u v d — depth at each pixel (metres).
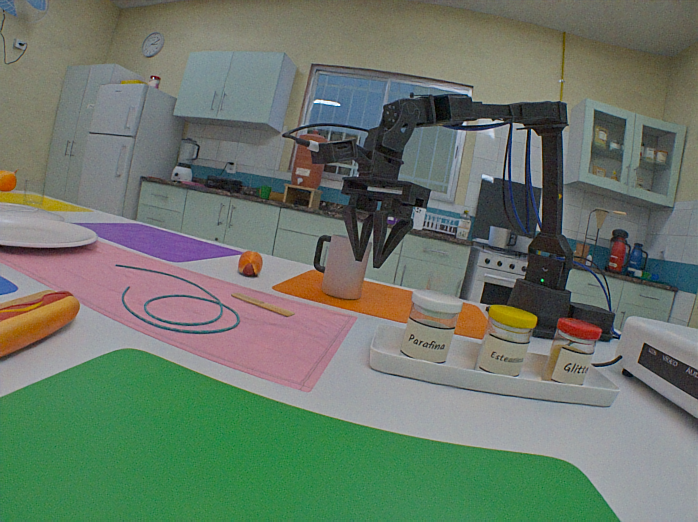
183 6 3.199
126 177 2.591
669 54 2.262
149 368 0.255
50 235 0.542
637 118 2.106
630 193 2.151
